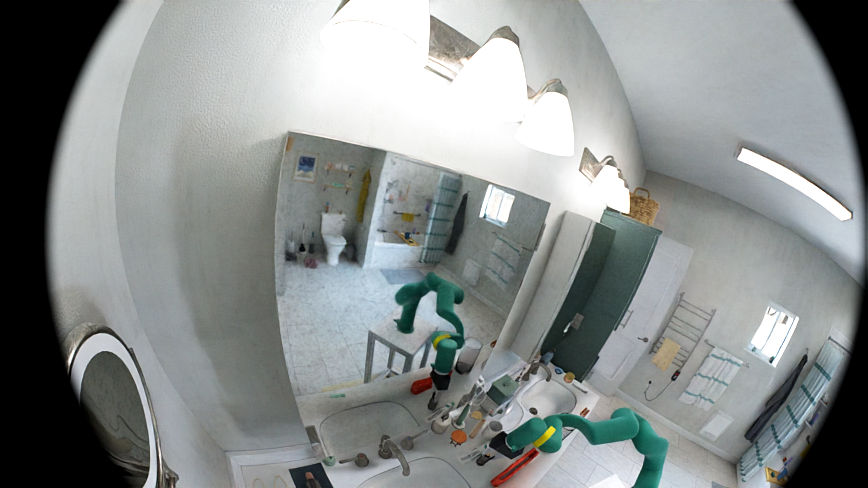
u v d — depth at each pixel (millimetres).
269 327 334
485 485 552
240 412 306
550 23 477
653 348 1853
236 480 201
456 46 341
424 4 171
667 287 1800
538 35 471
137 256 126
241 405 307
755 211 1060
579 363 1281
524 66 487
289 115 255
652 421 1603
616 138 1074
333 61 259
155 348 151
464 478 585
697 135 915
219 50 136
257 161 249
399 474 622
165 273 174
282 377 374
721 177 1130
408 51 241
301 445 452
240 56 164
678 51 457
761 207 916
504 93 268
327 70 260
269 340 339
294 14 181
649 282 1967
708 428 975
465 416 809
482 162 523
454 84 289
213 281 244
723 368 1114
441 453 676
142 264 135
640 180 1966
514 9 393
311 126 284
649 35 486
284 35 191
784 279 690
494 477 591
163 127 120
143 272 137
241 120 210
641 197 1113
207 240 225
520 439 540
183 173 170
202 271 227
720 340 1277
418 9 165
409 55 243
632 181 1666
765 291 901
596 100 786
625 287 1127
